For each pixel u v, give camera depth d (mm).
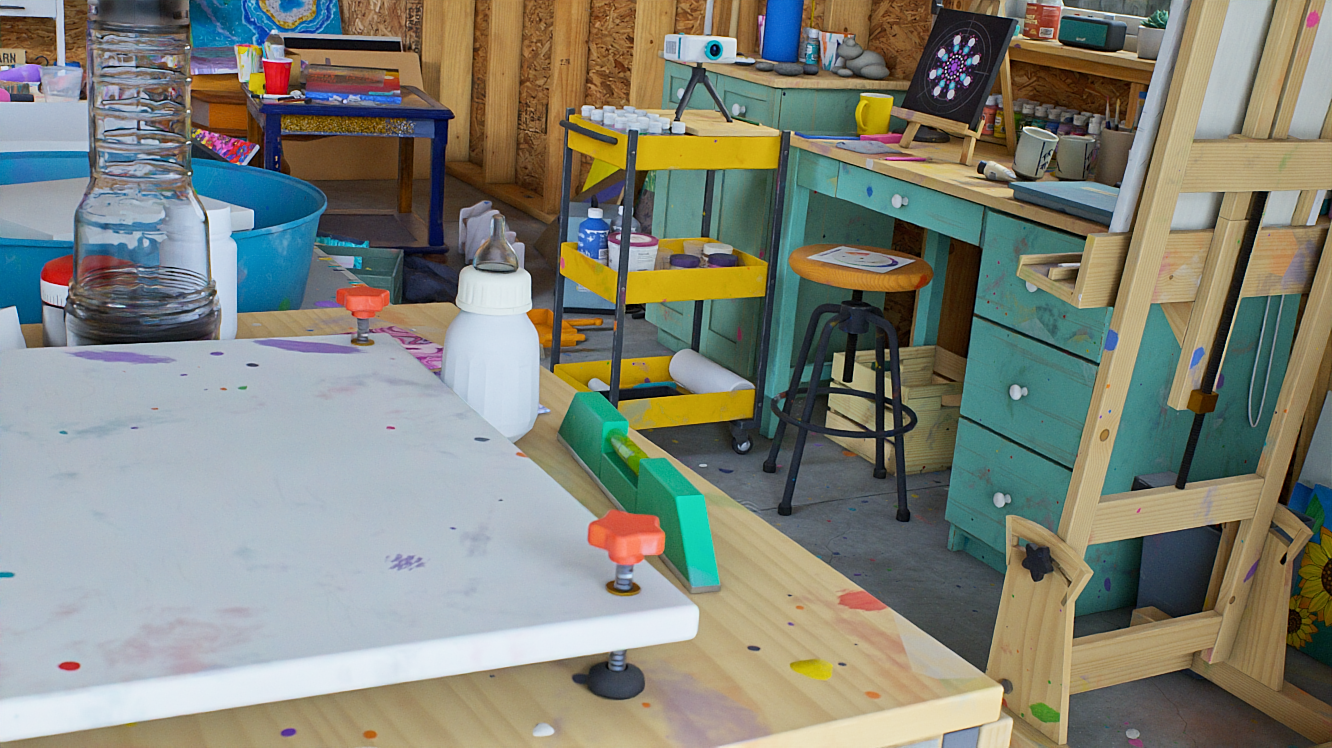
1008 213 3078
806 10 4767
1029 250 2975
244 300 1332
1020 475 3043
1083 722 2608
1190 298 2256
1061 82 3832
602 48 5982
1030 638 2320
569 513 733
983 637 2891
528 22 6562
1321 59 2223
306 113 4852
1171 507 2350
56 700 533
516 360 918
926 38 4274
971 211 3148
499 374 916
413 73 7038
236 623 595
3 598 599
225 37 6710
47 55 6533
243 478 742
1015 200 3017
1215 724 2639
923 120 3484
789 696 673
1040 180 3290
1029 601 2316
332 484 744
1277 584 2487
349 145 6811
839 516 3419
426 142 6979
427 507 726
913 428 3424
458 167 7075
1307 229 2319
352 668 580
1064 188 3019
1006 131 3606
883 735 670
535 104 6559
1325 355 3053
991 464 3117
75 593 609
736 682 681
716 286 3546
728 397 3654
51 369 881
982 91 3372
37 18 6473
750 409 3695
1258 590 2521
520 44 6631
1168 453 3001
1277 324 3012
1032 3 3659
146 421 809
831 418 3910
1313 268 2362
